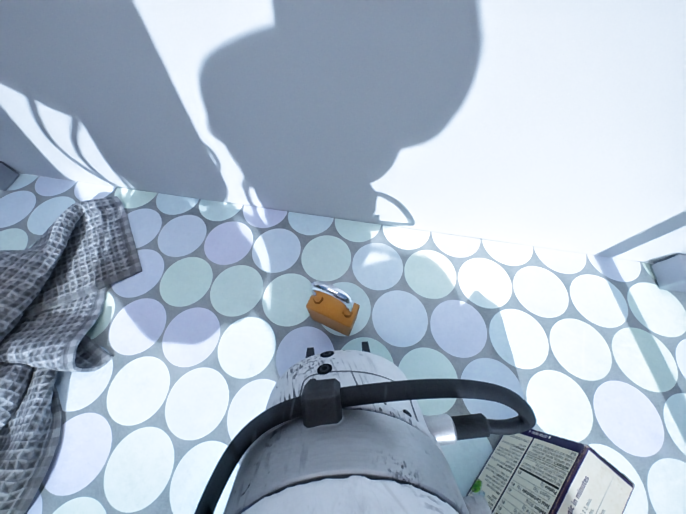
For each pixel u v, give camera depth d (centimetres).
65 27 15.6
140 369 22.9
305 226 29.1
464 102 15.6
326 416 7.8
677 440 20.4
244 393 22.1
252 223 29.3
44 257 24.8
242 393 22.1
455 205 24.1
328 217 29.6
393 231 28.7
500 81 14.3
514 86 14.4
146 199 30.9
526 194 21.3
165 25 14.6
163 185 29.6
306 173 23.7
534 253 27.5
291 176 24.4
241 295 25.7
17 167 31.6
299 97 17.2
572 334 23.9
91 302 25.2
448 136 17.8
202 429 21.0
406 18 12.5
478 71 14.0
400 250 27.7
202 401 21.8
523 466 16.6
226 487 19.4
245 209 30.2
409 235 28.5
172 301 25.5
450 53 13.5
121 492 19.3
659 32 11.4
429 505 6.2
